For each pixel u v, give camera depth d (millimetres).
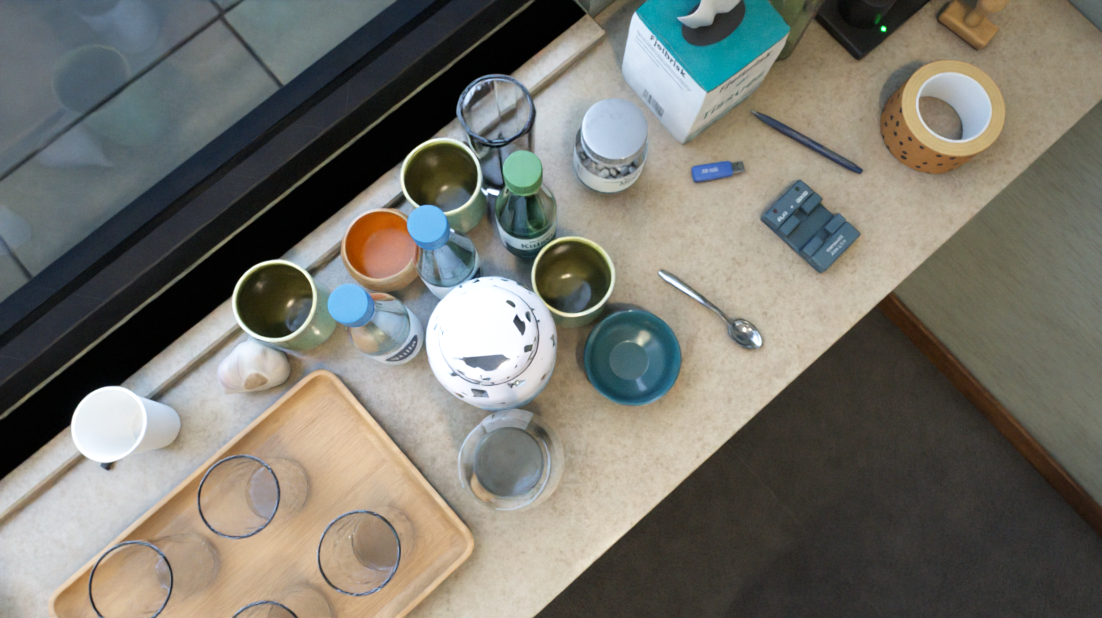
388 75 750
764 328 774
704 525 1598
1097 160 963
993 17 838
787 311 778
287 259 768
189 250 739
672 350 739
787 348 771
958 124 815
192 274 764
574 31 814
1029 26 836
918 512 1607
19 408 739
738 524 1599
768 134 811
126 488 742
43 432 736
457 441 752
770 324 775
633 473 748
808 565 1586
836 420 1639
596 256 706
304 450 743
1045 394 1418
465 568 731
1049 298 1221
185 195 727
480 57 808
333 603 719
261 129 739
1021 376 1441
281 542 728
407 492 737
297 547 727
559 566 732
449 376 626
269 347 727
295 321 764
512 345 602
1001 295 1317
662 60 713
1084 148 966
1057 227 1099
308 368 764
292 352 766
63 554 730
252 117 741
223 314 757
